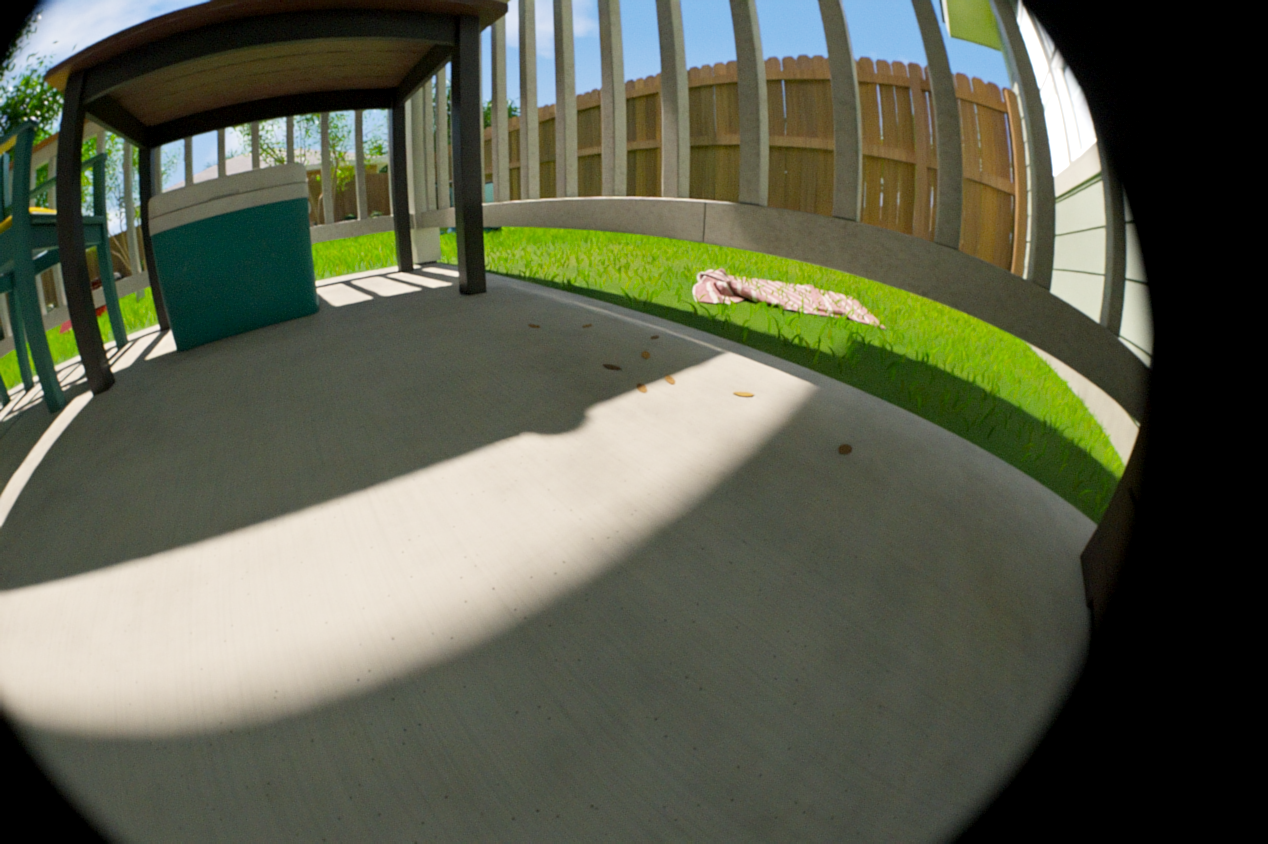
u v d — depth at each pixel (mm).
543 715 126
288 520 229
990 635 73
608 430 338
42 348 306
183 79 445
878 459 263
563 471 287
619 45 484
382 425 351
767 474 267
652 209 545
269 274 693
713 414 357
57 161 205
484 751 109
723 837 58
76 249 317
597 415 363
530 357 502
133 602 130
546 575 200
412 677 140
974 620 91
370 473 284
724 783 83
